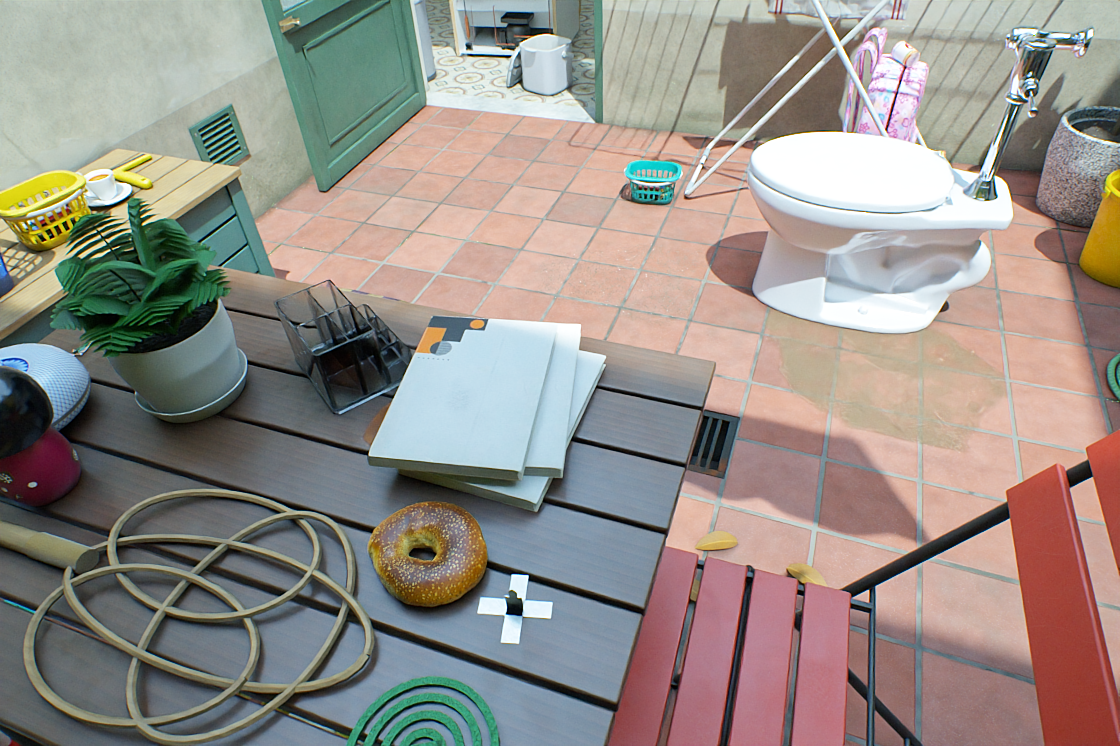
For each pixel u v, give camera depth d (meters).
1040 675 0.586
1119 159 2.054
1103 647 0.554
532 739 0.501
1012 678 1.218
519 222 2.423
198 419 0.753
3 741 1.075
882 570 0.861
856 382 1.770
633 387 0.762
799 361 1.837
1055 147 2.192
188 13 2.103
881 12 2.222
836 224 1.681
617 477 0.672
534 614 0.571
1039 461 1.560
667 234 2.321
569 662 0.541
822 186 1.679
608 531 0.627
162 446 0.730
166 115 2.105
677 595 0.870
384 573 0.583
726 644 0.822
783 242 1.886
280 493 0.677
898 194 1.635
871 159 1.763
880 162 1.749
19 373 0.631
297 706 0.527
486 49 3.694
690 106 2.807
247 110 2.392
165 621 0.583
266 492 0.679
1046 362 1.790
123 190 1.734
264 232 2.456
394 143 2.943
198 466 0.708
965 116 2.481
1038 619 0.615
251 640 0.557
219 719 0.522
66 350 0.857
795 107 2.666
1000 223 1.626
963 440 1.615
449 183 2.658
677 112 2.841
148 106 2.044
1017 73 1.504
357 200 2.594
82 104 1.864
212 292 0.680
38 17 1.719
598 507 0.647
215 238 1.819
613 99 2.902
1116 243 1.935
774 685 0.784
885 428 1.653
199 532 0.648
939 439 1.620
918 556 0.818
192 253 0.696
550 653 0.547
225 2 2.218
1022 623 1.289
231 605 0.582
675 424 0.719
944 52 2.379
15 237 1.609
